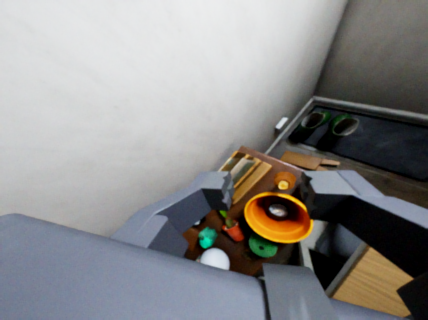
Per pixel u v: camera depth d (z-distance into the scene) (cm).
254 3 21.9
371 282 38.8
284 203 41.7
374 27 47.3
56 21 11.1
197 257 54.3
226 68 26.6
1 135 12.8
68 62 12.8
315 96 100.6
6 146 13.5
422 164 79.6
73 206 22.8
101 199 25.9
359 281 39.9
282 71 43.3
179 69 20.4
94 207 26.0
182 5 15.9
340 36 54.4
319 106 103.7
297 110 95.5
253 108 45.9
